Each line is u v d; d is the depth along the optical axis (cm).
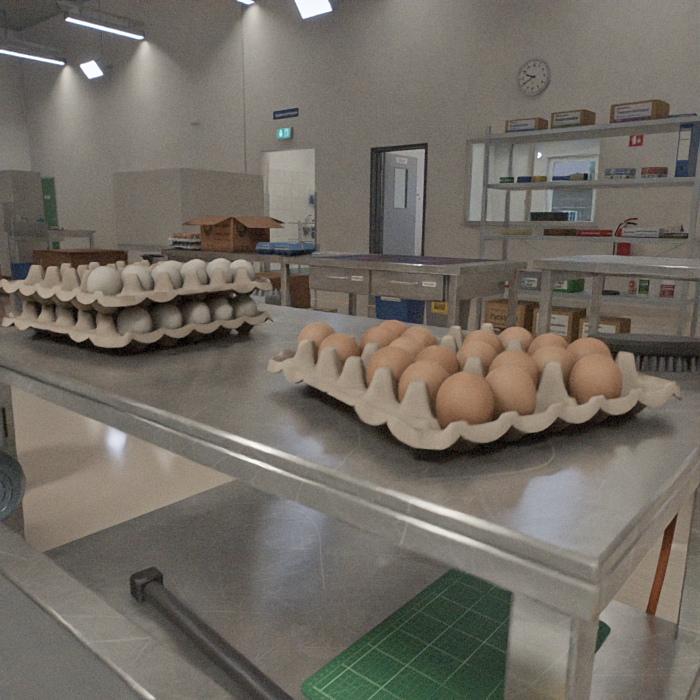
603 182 421.0
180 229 633.5
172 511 115.7
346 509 42.2
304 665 75.7
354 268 330.3
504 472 42.5
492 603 88.1
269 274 636.4
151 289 82.3
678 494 43.7
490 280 318.8
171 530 108.6
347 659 76.4
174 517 113.4
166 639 80.1
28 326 86.2
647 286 420.4
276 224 408.9
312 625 83.3
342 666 75.2
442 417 45.3
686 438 49.8
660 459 45.2
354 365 54.1
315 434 49.8
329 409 56.5
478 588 91.7
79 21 1136.5
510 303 342.7
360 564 98.4
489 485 40.4
